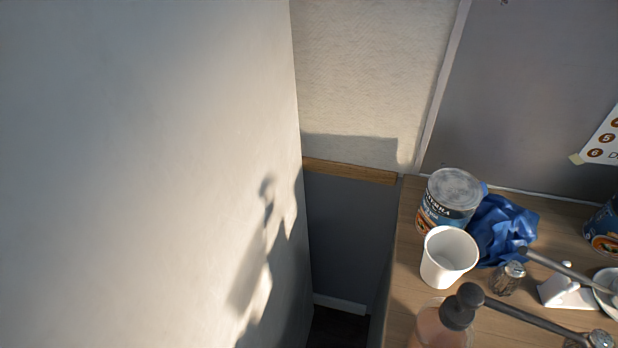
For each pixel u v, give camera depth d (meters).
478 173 0.696
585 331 0.532
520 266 0.525
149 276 0.274
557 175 0.650
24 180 0.164
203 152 0.323
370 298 1.310
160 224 0.276
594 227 0.611
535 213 0.669
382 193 0.825
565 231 0.644
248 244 0.489
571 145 0.594
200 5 0.278
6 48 0.147
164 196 0.275
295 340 1.061
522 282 0.585
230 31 0.333
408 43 0.537
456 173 0.599
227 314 0.456
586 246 0.623
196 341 0.379
